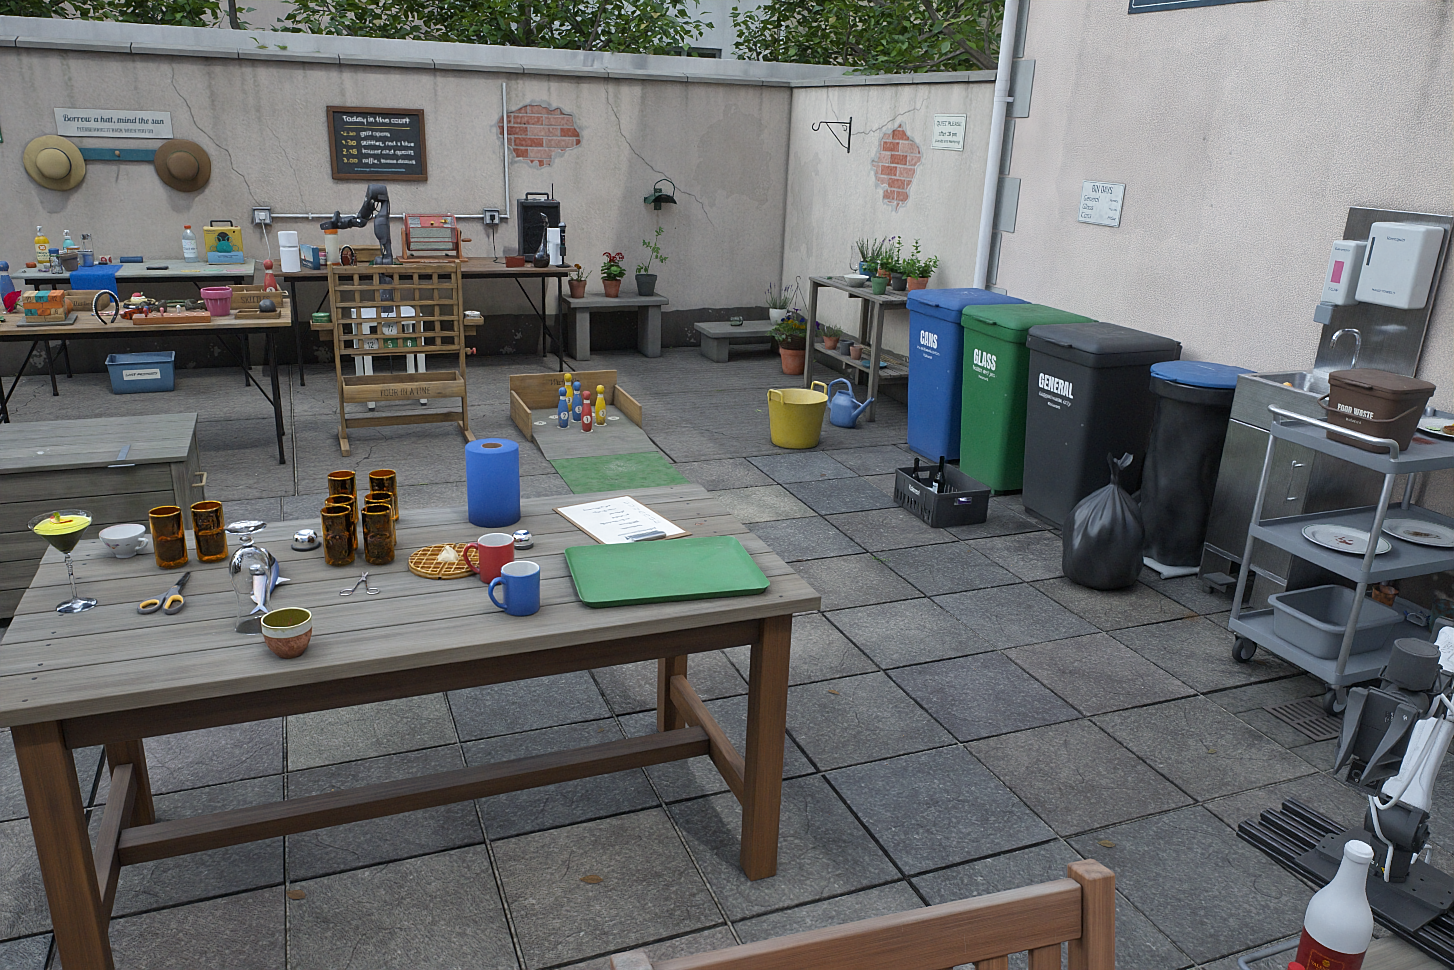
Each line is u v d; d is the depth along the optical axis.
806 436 5.962
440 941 2.349
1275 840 1.883
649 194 8.066
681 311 8.466
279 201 7.153
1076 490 4.776
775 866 2.580
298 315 7.428
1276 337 4.341
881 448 6.065
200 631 2.069
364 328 6.250
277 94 6.947
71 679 1.881
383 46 9.215
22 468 3.480
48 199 6.670
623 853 2.651
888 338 7.204
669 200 8.133
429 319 5.696
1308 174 4.138
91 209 6.772
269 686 1.935
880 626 3.906
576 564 2.435
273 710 2.007
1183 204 4.729
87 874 1.962
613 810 2.813
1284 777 3.074
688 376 7.590
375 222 6.283
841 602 4.091
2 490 3.492
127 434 3.854
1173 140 4.749
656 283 8.314
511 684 3.414
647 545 2.531
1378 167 3.871
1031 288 5.757
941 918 1.196
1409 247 3.653
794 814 2.826
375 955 2.303
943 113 6.371
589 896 2.501
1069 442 4.748
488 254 7.771
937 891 2.561
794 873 2.604
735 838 2.723
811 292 7.156
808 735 3.194
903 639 3.814
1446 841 2.818
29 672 1.901
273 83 6.918
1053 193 5.523
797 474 5.561
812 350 7.292
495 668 2.151
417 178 7.405
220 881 2.504
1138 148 4.947
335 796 2.501
